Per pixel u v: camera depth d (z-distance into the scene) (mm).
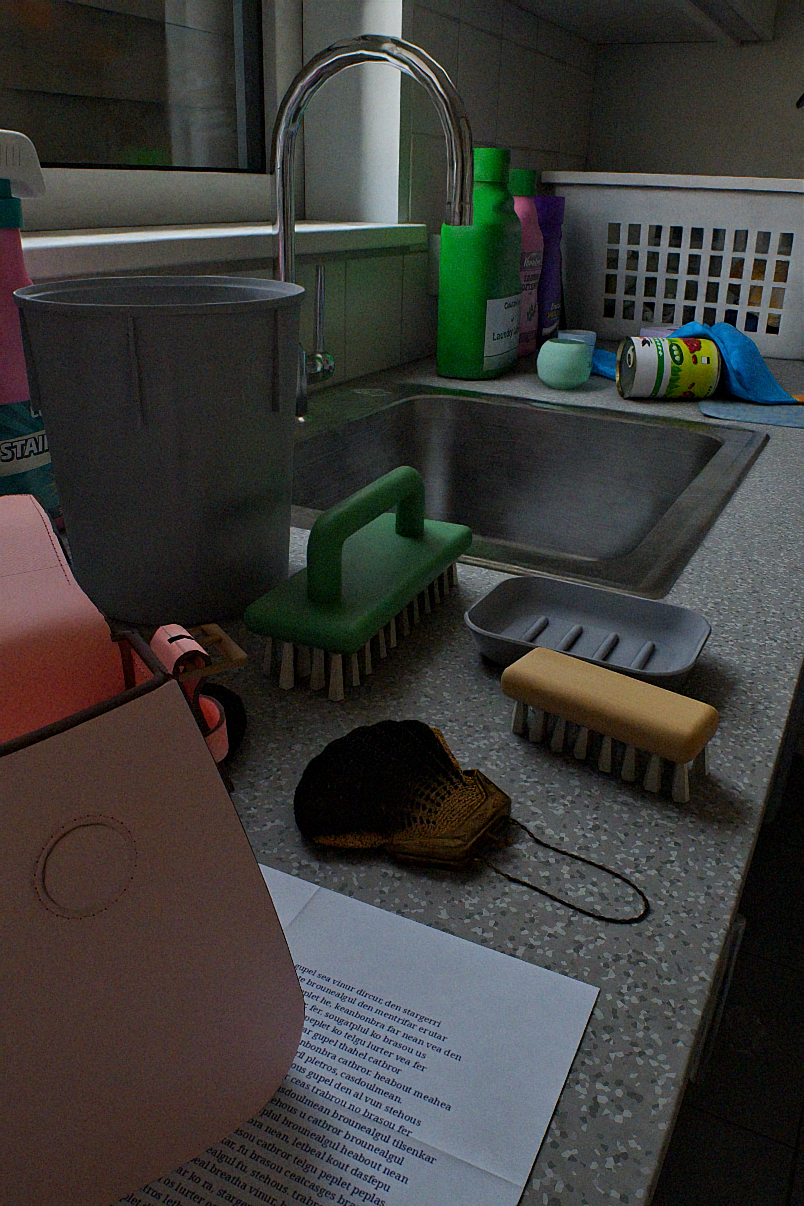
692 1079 694
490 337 1188
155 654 221
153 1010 208
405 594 486
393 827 350
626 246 1482
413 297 1293
